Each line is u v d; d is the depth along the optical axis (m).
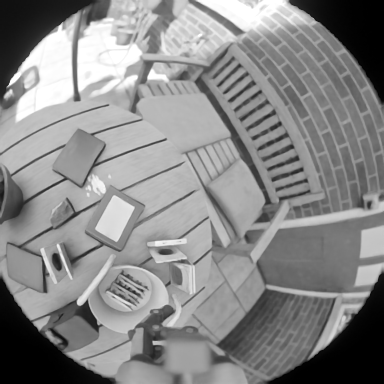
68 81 0.842
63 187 0.237
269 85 0.642
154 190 0.341
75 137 0.256
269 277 1.369
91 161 0.269
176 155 0.393
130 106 0.920
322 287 0.812
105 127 0.310
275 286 1.337
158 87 0.786
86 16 0.699
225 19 0.562
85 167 0.259
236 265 1.298
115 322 0.181
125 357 0.176
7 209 0.109
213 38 0.728
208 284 1.107
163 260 0.243
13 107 0.501
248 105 0.800
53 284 0.171
